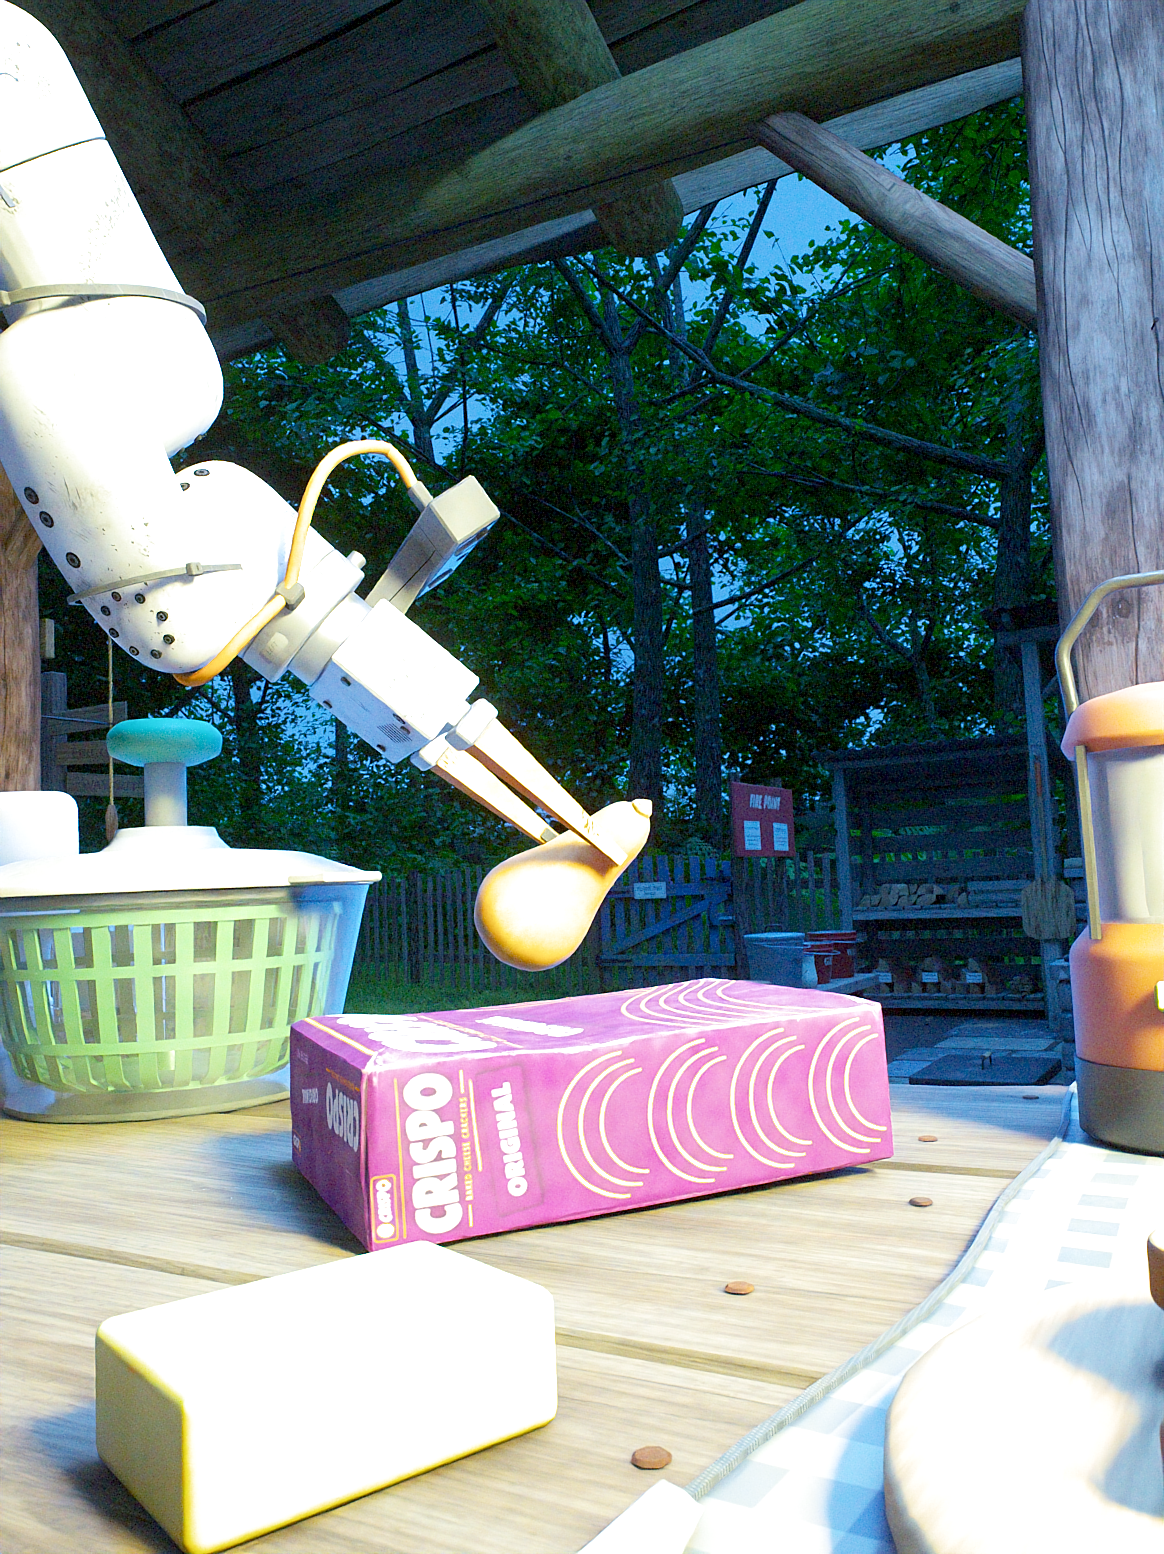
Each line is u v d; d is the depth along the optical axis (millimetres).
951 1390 232
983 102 2217
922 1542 188
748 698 26548
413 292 2878
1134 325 1602
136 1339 249
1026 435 14226
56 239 532
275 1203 476
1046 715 11264
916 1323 310
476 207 2236
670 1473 245
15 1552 226
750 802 6334
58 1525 235
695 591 21493
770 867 8807
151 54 2401
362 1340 243
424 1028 487
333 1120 448
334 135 2574
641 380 26441
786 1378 295
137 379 541
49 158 522
